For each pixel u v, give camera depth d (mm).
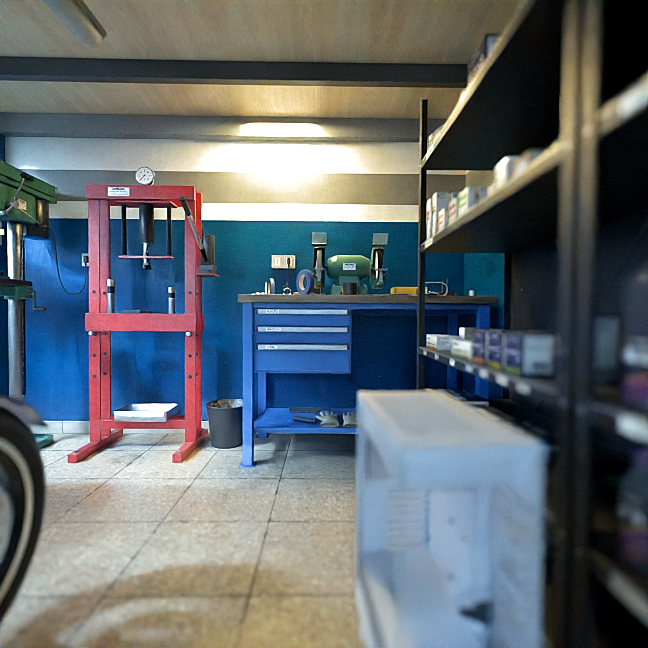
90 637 976
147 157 2609
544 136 1558
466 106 1338
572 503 750
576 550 718
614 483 938
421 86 2039
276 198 2625
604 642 822
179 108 2450
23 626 1011
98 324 2283
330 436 2597
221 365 2645
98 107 2449
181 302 2633
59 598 1109
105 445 2382
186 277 2302
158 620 1030
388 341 2655
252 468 2047
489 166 1869
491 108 1350
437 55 1938
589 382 689
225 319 2639
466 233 1475
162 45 1882
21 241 2337
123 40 1851
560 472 769
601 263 1318
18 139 2597
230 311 2638
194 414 2320
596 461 1114
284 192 2625
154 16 1701
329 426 2158
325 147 2621
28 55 1967
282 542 1383
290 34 1800
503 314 1945
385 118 2552
